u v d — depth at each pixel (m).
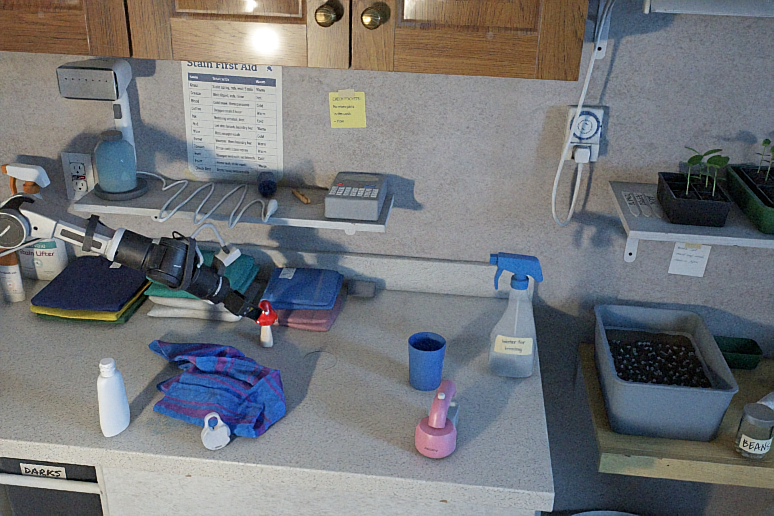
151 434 1.289
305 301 1.590
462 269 1.735
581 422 1.904
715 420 1.453
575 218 1.681
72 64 1.475
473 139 1.631
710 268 1.695
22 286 1.680
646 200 1.535
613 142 1.601
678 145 1.589
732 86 1.528
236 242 1.797
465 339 1.591
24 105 1.710
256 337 1.575
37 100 1.702
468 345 1.571
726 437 1.500
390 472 1.221
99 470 1.365
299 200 1.650
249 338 1.571
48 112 1.711
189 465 1.244
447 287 1.758
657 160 1.607
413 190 1.694
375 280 1.771
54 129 1.727
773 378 1.691
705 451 1.460
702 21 1.483
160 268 1.277
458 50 1.244
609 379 1.514
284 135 1.673
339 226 1.553
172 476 1.293
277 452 1.257
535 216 1.689
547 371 1.853
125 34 1.292
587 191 1.652
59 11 1.289
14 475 1.407
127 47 1.301
